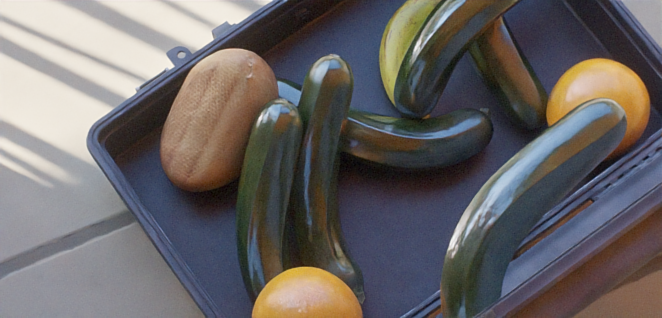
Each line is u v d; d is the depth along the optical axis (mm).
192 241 1443
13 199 1463
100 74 1505
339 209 1424
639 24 1444
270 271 1379
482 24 1406
